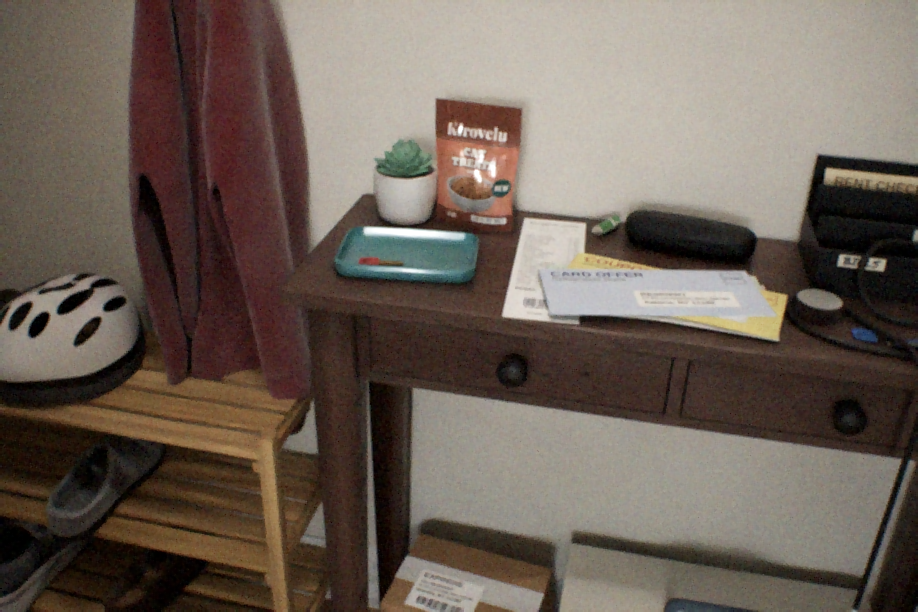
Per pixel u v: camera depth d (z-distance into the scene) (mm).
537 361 982
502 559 1371
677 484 1338
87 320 1216
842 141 1060
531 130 1140
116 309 1373
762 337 894
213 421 1198
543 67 1100
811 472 1277
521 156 1158
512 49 1098
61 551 1467
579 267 1013
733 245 1039
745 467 1298
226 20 1021
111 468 1311
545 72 1102
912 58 1000
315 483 1395
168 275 1195
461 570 1347
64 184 1336
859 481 1266
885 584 1286
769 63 1038
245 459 1442
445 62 1124
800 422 944
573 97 1109
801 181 1092
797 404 935
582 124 1122
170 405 1227
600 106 1106
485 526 1459
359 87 1164
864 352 880
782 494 1305
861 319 929
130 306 1311
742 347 882
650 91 1084
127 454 1348
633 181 1140
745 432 967
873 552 939
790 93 1048
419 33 1114
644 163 1127
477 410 1356
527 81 1112
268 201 1117
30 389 1173
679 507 1356
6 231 1402
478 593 1306
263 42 1093
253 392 1262
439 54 1121
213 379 1291
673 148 1110
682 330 909
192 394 1254
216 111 1043
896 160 1055
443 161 1103
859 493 1275
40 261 1414
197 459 1535
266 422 1200
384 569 1453
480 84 1127
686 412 970
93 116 1272
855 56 1013
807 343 893
